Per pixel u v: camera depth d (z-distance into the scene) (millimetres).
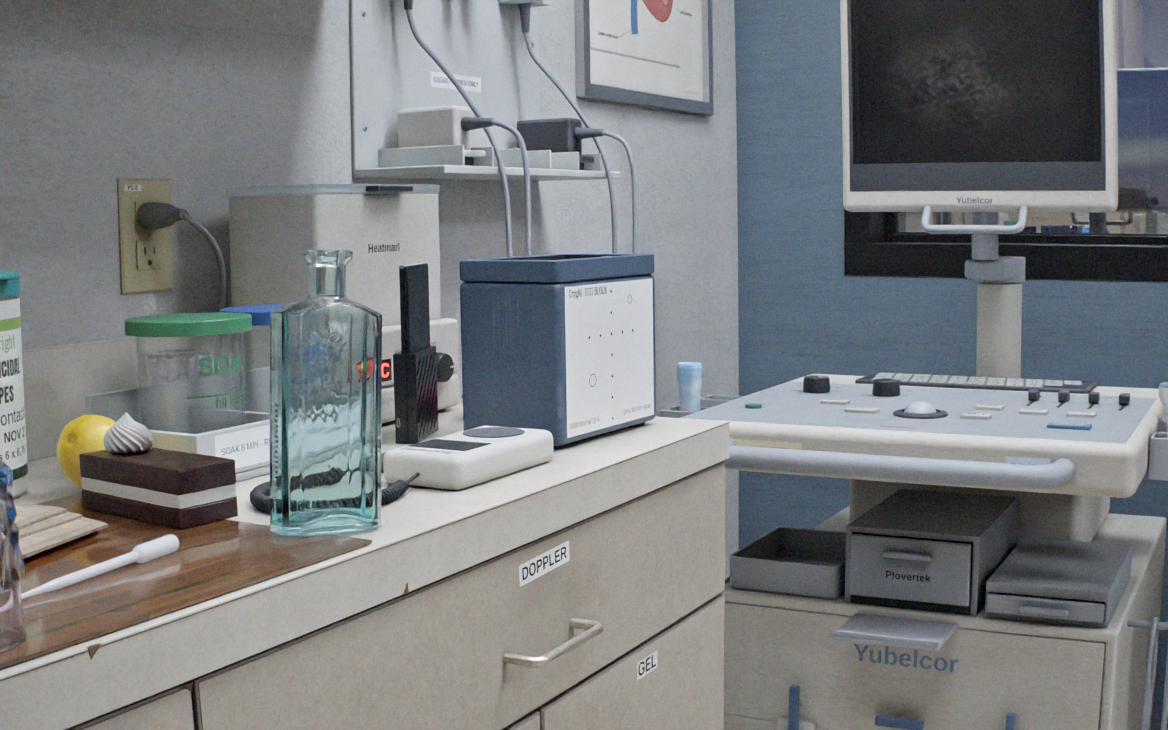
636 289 1316
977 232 1866
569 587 1103
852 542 1671
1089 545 1757
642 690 1232
